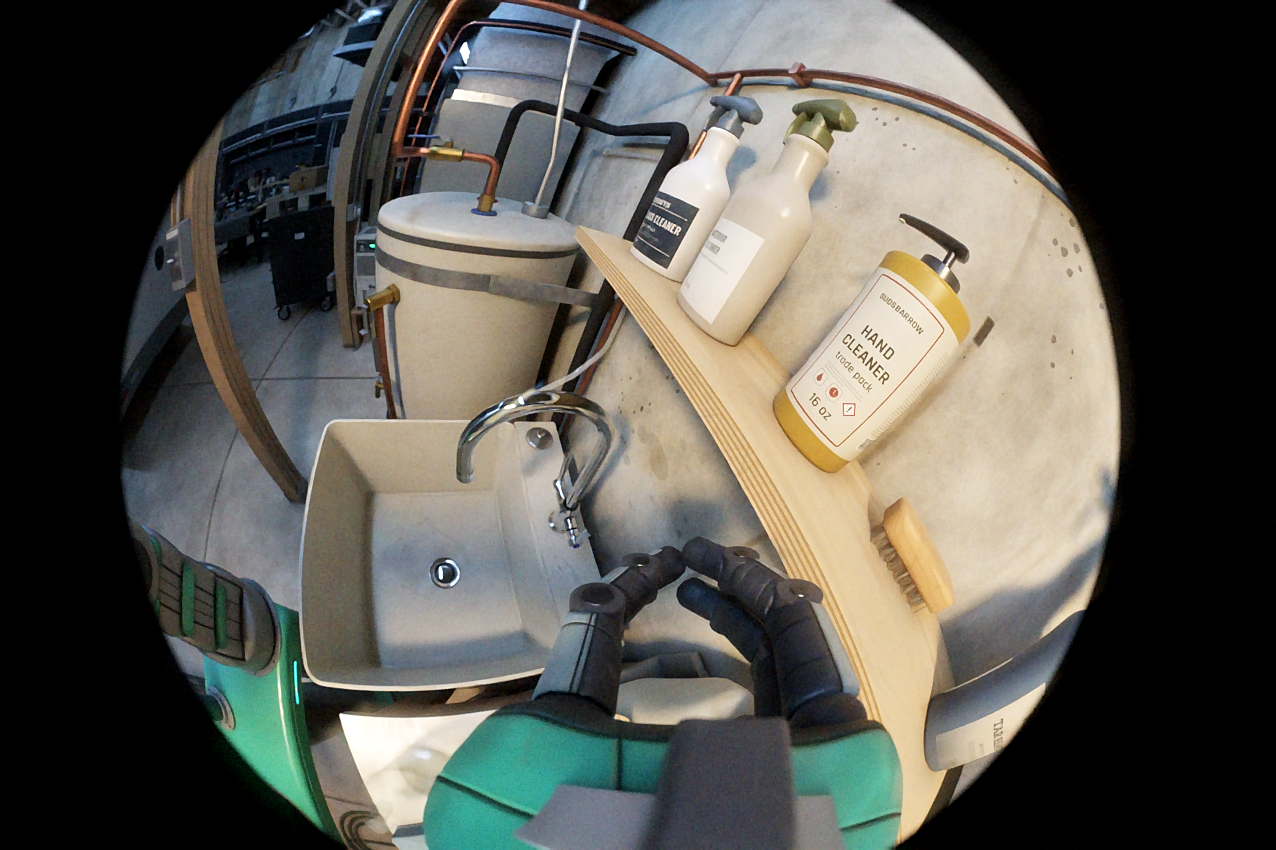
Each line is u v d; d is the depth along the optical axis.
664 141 0.447
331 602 0.339
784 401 0.184
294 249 1.031
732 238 0.201
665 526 0.476
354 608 0.429
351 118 0.498
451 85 2.115
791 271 0.275
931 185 0.105
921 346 0.102
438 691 0.483
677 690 0.255
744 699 0.215
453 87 2.165
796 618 0.064
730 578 0.105
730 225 0.202
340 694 0.329
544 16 0.315
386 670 0.384
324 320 1.568
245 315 1.085
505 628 0.628
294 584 0.630
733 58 0.238
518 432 0.698
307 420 1.104
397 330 0.527
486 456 0.763
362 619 0.449
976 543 0.106
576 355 0.673
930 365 0.104
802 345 0.274
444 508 0.774
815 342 0.260
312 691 0.232
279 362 1.152
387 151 1.053
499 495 0.847
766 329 0.313
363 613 0.465
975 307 0.107
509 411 0.288
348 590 0.430
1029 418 0.069
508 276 0.512
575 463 0.817
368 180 2.517
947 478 0.142
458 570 0.676
